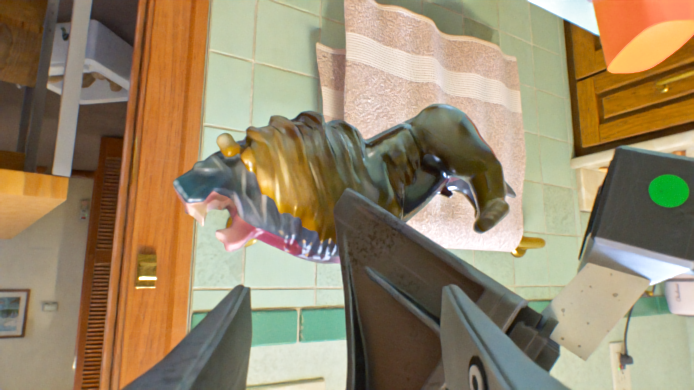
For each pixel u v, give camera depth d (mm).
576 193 1050
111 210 3496
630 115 968
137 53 633
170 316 552
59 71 1968
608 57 526
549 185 1001
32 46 1233
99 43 1955
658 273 139
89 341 3294
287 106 690
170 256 565
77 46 701
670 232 119
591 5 622
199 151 618
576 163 1044
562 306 169
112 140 3578
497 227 749
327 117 668
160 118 585
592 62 1044
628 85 978
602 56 1024
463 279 160
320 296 670
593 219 133
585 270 167
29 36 1181
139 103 599
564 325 167
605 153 987
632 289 160
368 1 685
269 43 691
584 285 166
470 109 758
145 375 61
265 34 690
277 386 619
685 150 901
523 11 1052
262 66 679
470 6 955
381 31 693
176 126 594
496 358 65
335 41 757
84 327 3292
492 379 63
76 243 4680
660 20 438
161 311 550
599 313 163
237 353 81
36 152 1110
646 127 927
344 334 676
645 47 485
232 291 87
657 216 121
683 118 870
